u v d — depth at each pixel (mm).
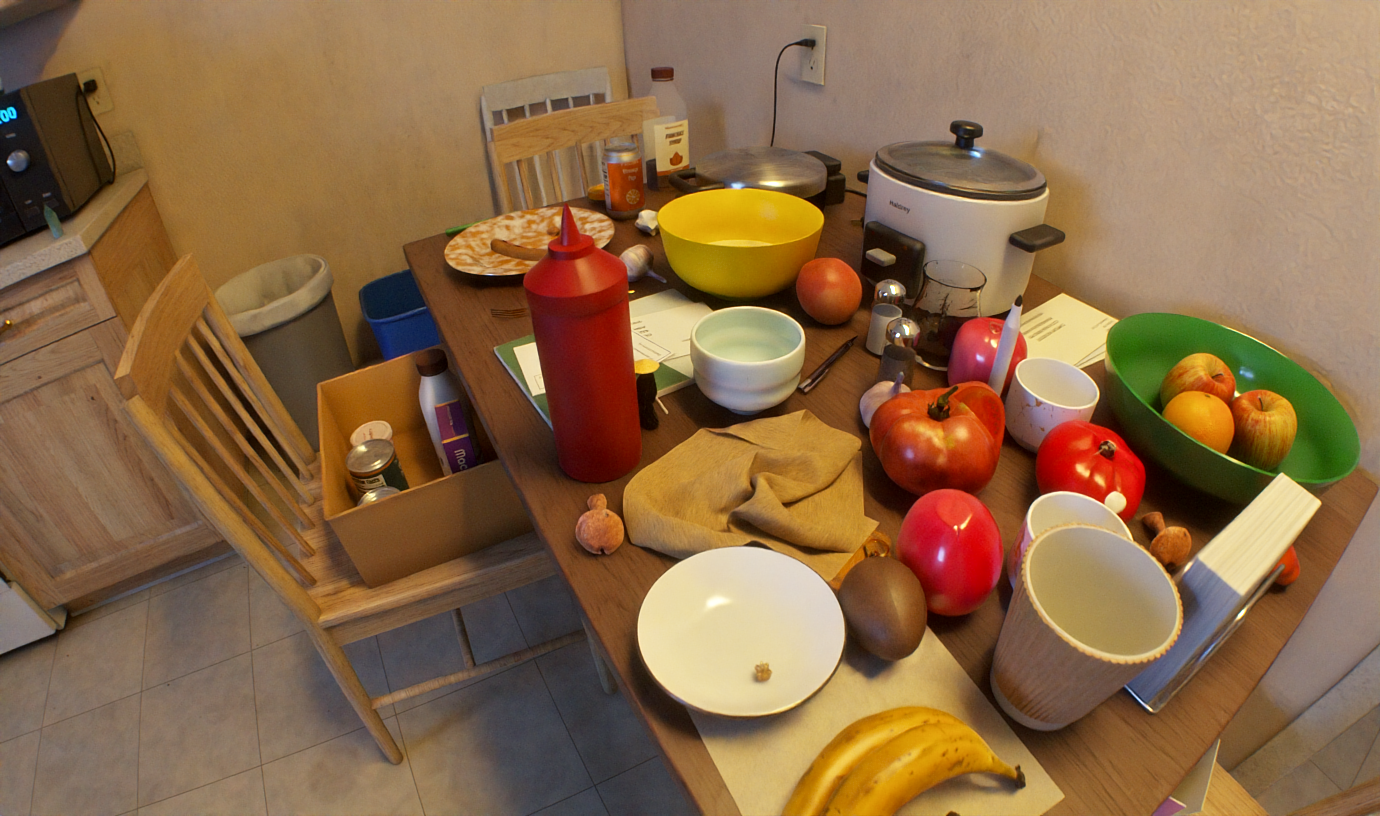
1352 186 453
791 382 600
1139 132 659
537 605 1393
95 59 1148
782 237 875
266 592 1438
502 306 851
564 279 462
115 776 1048
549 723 1176
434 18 1511
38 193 955
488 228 1029
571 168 1959
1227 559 306
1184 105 591
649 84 1750
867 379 678
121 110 1248
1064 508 449
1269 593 420
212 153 1431
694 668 424
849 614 415
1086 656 295
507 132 1194
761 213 878
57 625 1304
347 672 913
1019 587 341
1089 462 465
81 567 1269
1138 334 614
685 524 503
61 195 984
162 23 1188
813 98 1191
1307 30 431
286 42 1369
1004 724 377
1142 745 349
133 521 1283
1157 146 645
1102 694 318
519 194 1932
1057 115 756
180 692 1216
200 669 1265
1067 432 493
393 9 1448
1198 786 421
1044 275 883
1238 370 584
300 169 1576
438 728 1170
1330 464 456
